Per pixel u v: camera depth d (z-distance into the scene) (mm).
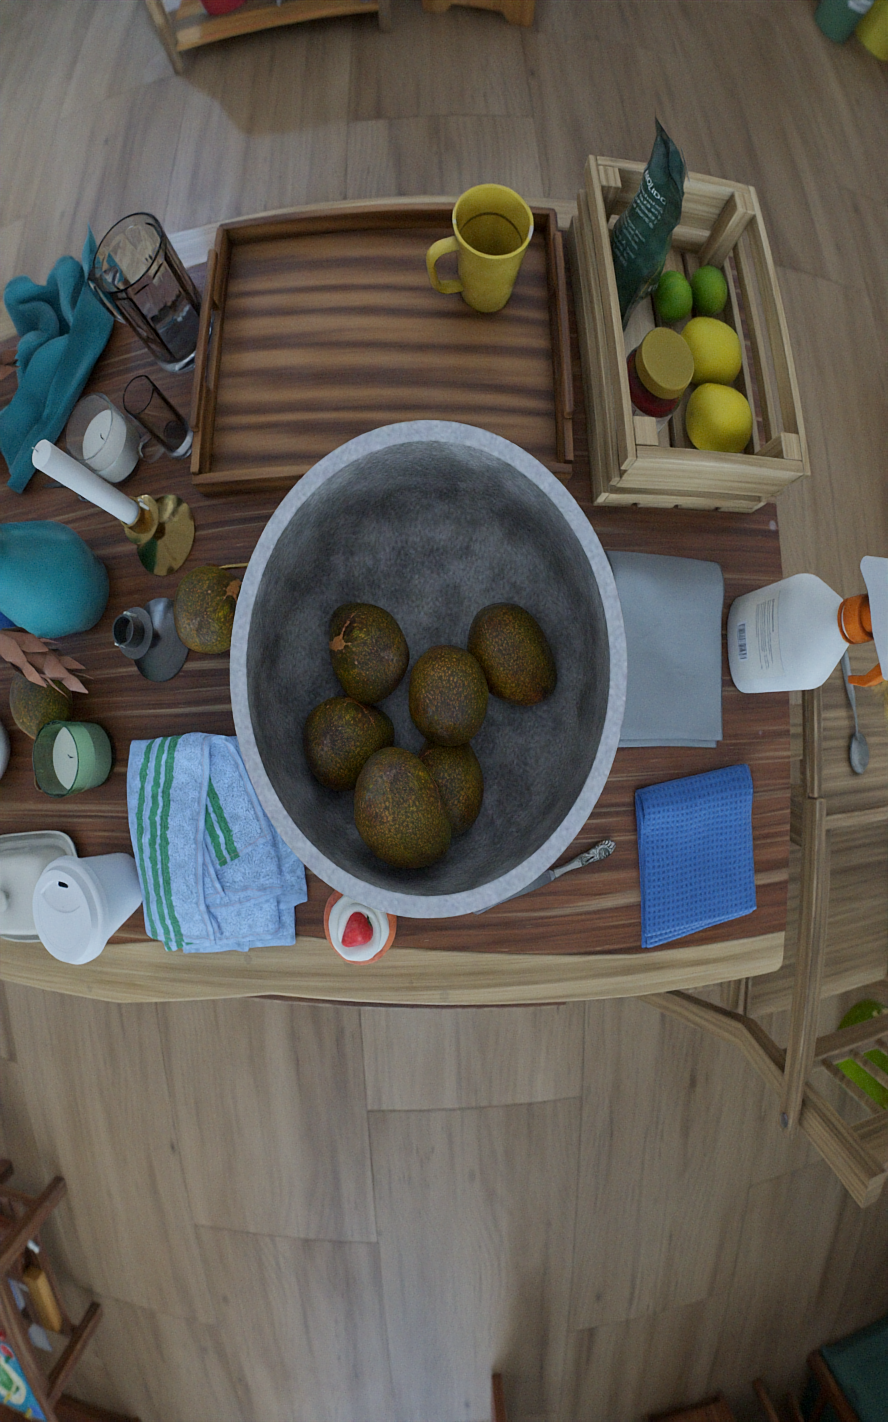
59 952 448
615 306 454
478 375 566
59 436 574
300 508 395
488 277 497
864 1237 1324
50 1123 1324
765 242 454
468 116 1324
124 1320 1324
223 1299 1324
